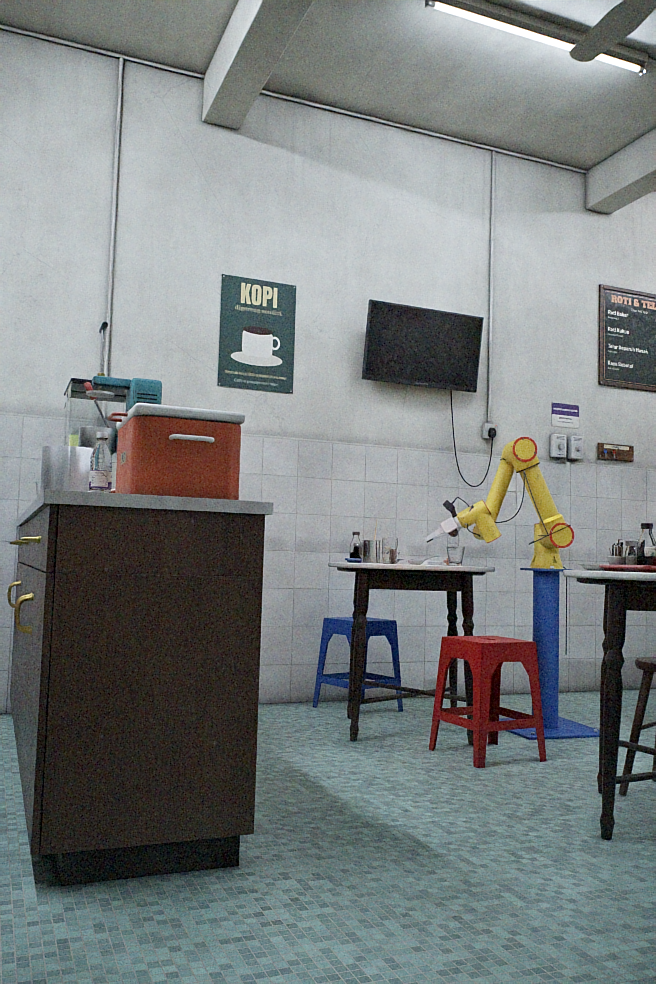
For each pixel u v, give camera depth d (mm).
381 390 4723
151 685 1980
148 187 4285
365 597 3568
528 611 5004
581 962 1606
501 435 5010
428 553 4770
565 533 3783
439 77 4374
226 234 4429
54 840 1880
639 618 5317
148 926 1706
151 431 2055
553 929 1749
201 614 2035
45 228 4081
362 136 4771
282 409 4492
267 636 4381
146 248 4263
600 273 5366
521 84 4416
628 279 5451
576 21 3893
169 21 3981
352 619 4256
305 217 4608
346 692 4531
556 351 5199
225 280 4407
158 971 1523
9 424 3961
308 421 4545
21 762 2475
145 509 1999
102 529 1958
